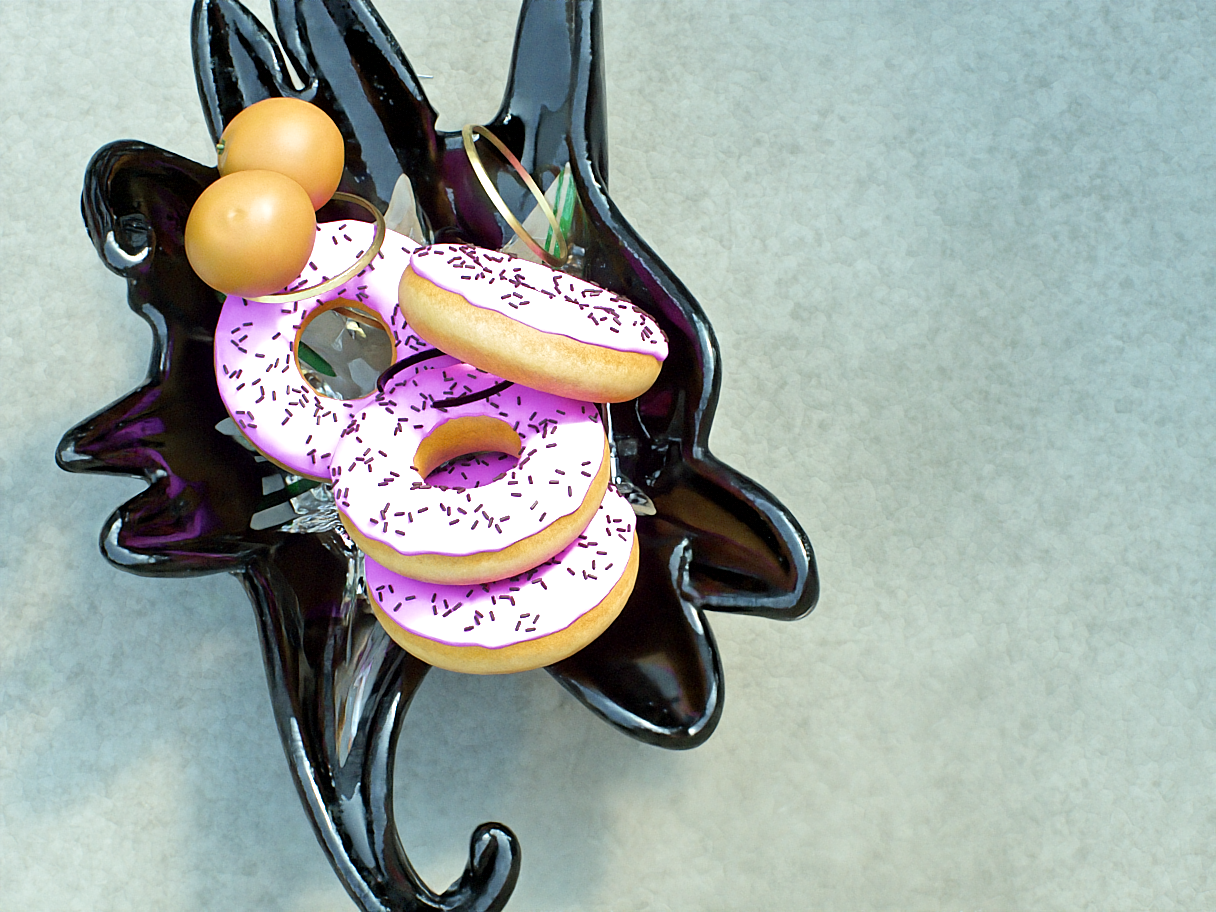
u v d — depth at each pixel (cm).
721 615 107.5
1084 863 103.7
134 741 107.4
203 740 107.2
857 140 113.4
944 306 110.9
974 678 106.1
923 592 107.3
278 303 101.9
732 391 110.3
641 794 105.5
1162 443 108.6
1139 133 112.7
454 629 95.1
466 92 115.1
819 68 114.5
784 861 104.4
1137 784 104.5
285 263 98.2
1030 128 113.1
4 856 106.2
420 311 95.5
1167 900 103.0
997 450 108.9
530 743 106.4
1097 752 104.9
